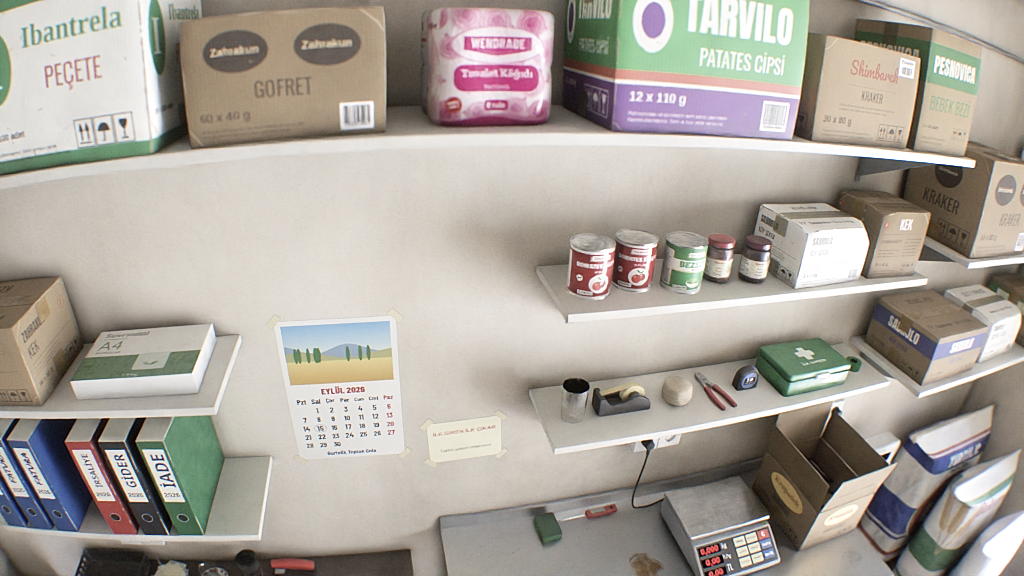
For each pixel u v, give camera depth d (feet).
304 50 2.475
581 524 5.637
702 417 4.634
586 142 2.940
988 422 6.585
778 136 3.196
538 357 4.866
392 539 5.524
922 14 4.184
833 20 4.054
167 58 2.521
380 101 2.695
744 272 4.266
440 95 2.864
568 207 4.309
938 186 4.451
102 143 2.360
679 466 5.987
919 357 4.846
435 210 4.087
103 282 3.698
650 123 3.006
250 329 4.160
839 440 5.621
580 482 5.717
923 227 4.338
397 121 3.120
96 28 2.107
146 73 2.290
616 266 4.094
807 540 5.054
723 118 3.069
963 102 3.449
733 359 5.436
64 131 2.277
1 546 4.544
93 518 3.717
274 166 3.676
